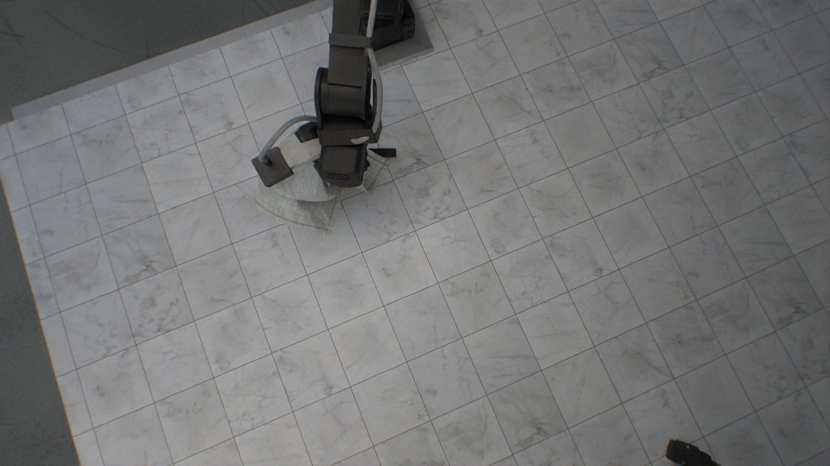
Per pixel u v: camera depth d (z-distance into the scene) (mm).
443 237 990
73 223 977
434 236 990
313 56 1062
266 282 963
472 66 1067
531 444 915
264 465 897
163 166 1005
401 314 957
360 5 620
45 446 1570
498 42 1080
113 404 911
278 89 1045
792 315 975
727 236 1005
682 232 1004
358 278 969
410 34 1025
